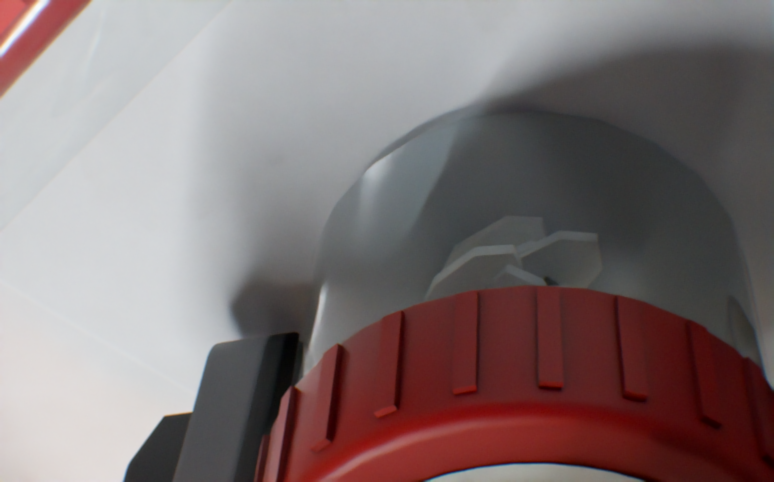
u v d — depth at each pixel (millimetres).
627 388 84
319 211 118
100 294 125
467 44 108
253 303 124
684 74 108
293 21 108
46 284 124
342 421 89
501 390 84
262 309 125
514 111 111
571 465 85
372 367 90
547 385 84
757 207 115
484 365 86
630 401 84
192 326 126
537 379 85
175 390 131
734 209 115
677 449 84
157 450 117
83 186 118
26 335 128
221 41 109
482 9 106
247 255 121
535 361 86
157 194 118
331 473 87
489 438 84
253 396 113
